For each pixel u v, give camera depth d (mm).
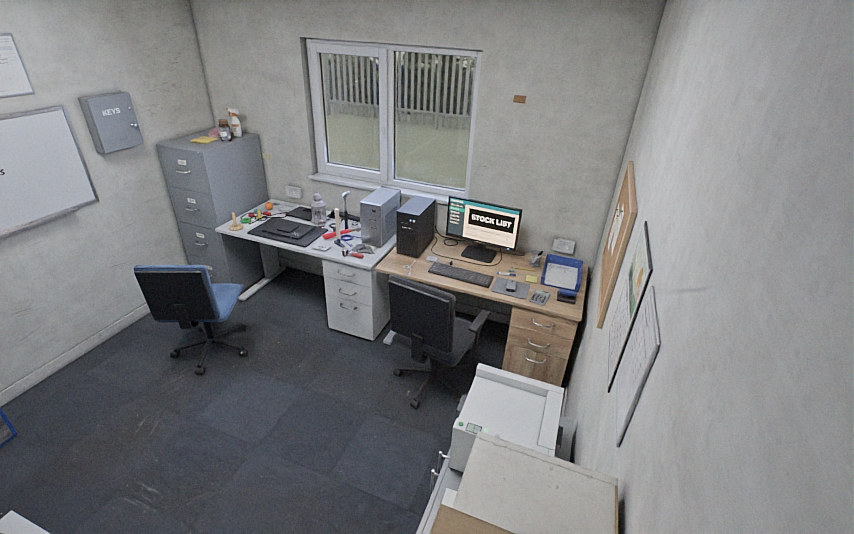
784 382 409
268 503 2325
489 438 970
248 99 3649
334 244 3324
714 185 762
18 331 2808
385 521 2266
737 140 696
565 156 2923
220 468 2487
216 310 2877
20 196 2651
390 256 3197
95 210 3095
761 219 541
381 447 2644
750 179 605
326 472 2490
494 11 2682
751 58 720
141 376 3064
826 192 412
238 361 3226
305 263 4286
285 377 3106
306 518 2264
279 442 2648
